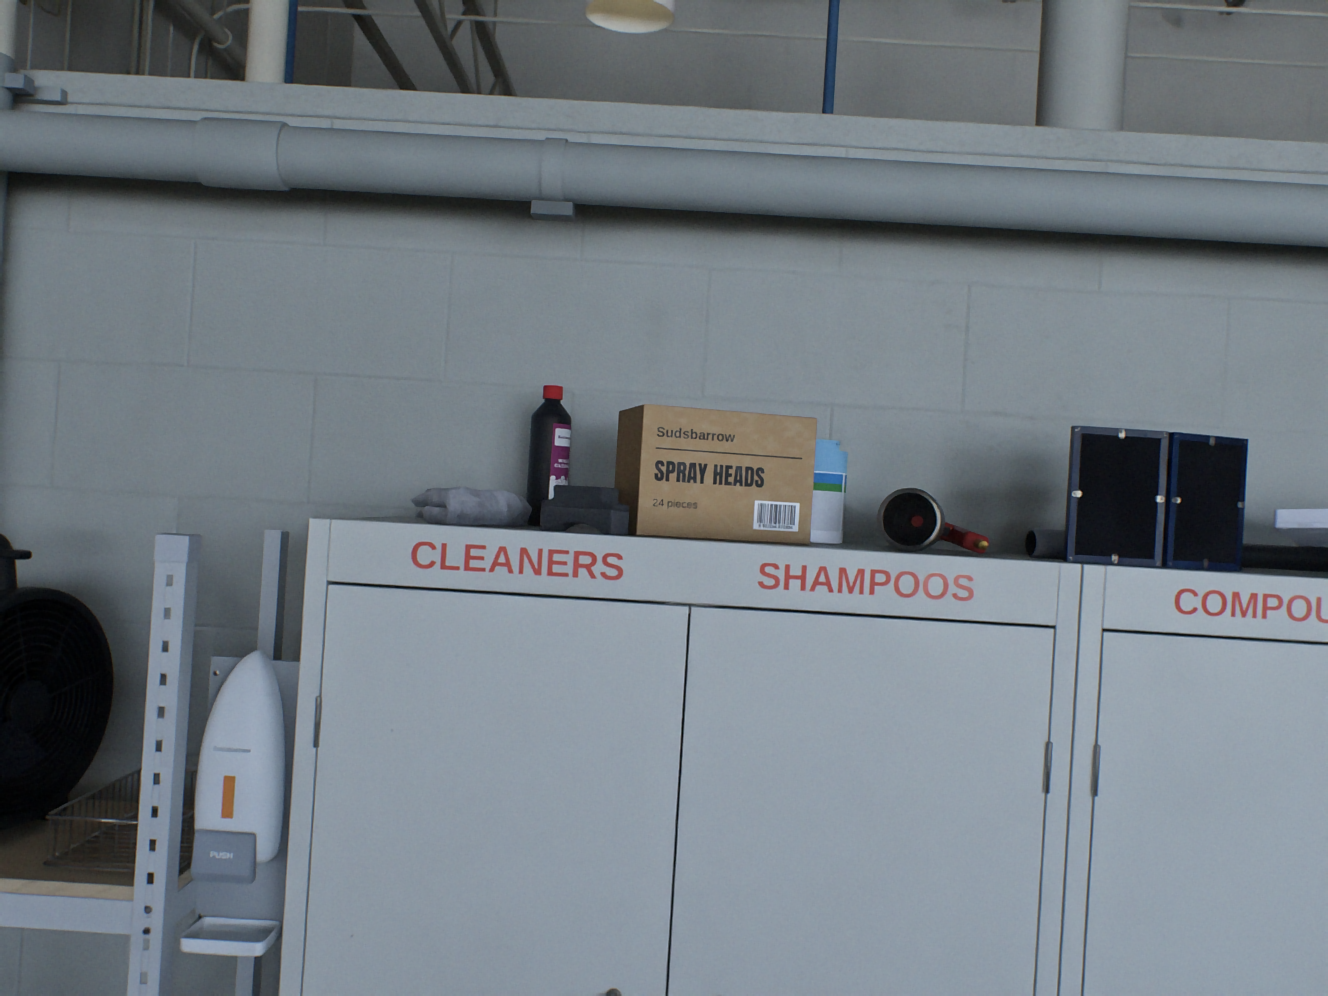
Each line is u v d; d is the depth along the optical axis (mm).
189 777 1867
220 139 1663
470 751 1403
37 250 1879
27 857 1449
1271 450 1855
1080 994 1393
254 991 1695
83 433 1875
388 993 1401
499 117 1872
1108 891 1394
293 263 1874
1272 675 1395
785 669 1401
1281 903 1392
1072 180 1660
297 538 1869
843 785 1398
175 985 1863
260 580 1869
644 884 1399
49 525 1873
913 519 1720
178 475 1872
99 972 1865
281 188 1704
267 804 1397
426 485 1868
